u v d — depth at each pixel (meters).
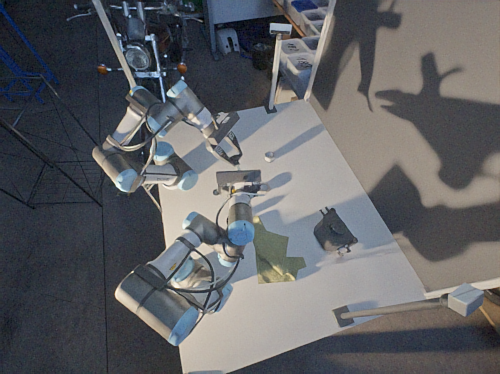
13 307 1.605
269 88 2.834
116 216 1.957
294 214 1.030
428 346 1.557
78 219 1.935
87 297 1.648
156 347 1.514
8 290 1.657
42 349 1.493
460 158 0.659
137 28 1.466
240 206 0.587
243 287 0.876
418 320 1.632
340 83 1.082
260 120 1.313
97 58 3.054
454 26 0.598
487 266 0.659
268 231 0.979
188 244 0.583
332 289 0.881
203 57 3.115
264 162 1.168
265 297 0.861
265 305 0.847
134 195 2.060
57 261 1.764
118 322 1.578
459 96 0.625
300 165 1.164
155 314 0.458
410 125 0.786
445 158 0.700
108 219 1.942
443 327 1.614
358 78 0.964
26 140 1.300
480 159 0.613
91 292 1.665
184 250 0.577
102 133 2.407
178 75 2.288
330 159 1.188
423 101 0.723
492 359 1.530
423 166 0.776
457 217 0.708
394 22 0.753
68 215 1.950
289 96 2.125
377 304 0.859
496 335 1.599
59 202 1.911
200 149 1.198
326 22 1.044
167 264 0.541
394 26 0.756
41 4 3.710
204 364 0.757
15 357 1.469
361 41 0.902
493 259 0.640
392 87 0.818
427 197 0.789
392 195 0.939
